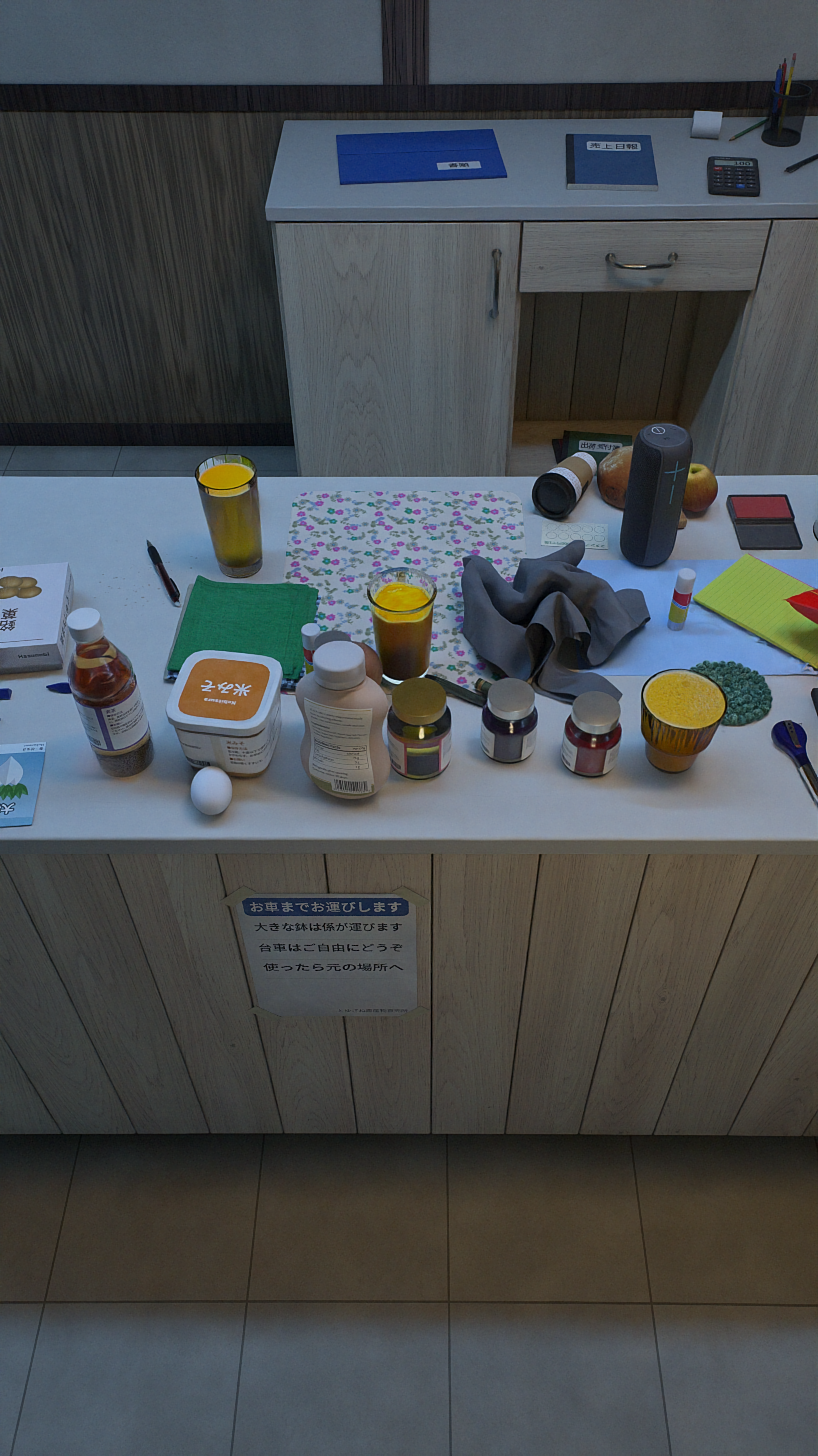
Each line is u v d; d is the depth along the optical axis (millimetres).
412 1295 1657
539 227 2238
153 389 3014
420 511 1544
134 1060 1592
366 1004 1464
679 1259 1689
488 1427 1546
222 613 1389
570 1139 1811
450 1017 1492
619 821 1183
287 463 3082
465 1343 1614
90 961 1385
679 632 1379
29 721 1285
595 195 2234
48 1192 1761
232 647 1348
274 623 1373
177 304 2834
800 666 1335
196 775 1181
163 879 1250
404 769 1210
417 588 1273
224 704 1175
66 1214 1738
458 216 2220
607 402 2998
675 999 1451
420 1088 1659
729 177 2243
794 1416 1554
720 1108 1705
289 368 2491
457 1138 1813
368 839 1172
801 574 1451
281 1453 1527
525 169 2321
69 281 2792
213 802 1163
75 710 1297
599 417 3032
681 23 2368
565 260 2287
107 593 1435
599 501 1561
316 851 1188
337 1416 1555
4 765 1237
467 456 2640
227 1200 1750
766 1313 1640
